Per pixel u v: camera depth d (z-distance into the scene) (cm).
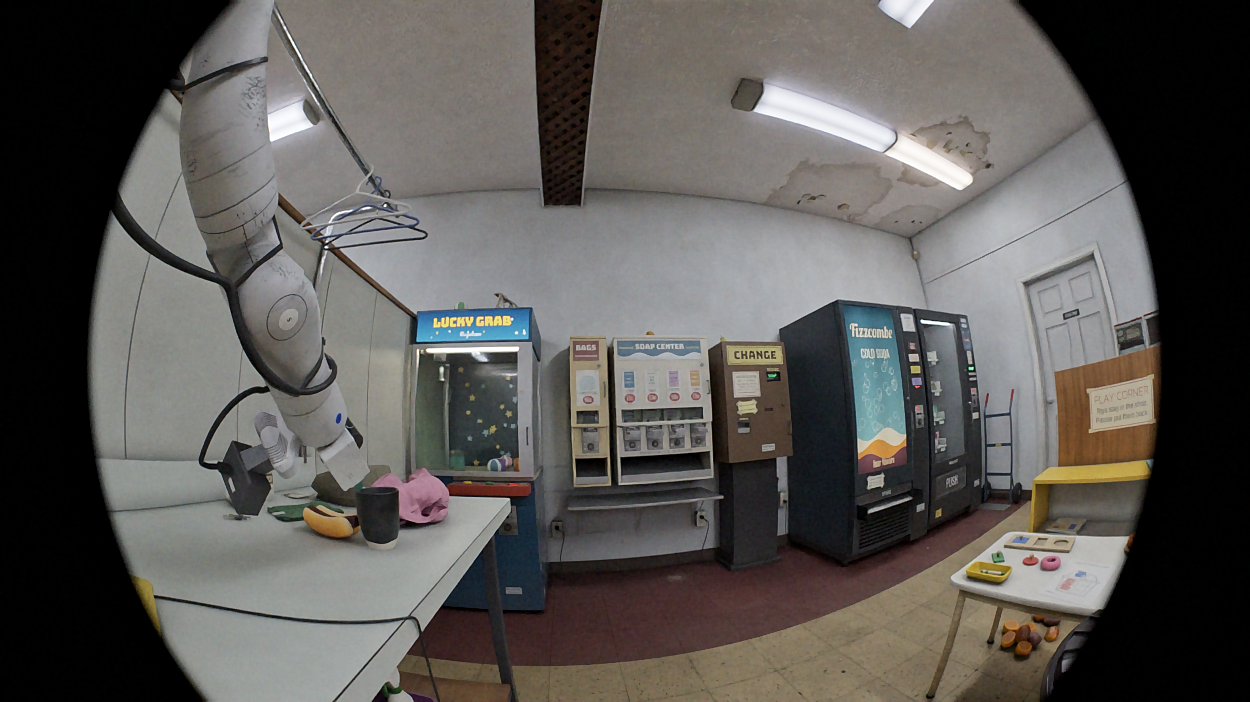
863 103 178.6
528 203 289.2
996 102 125.2
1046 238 167.8
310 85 47.5
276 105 128.1
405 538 57.7
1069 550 45.3
